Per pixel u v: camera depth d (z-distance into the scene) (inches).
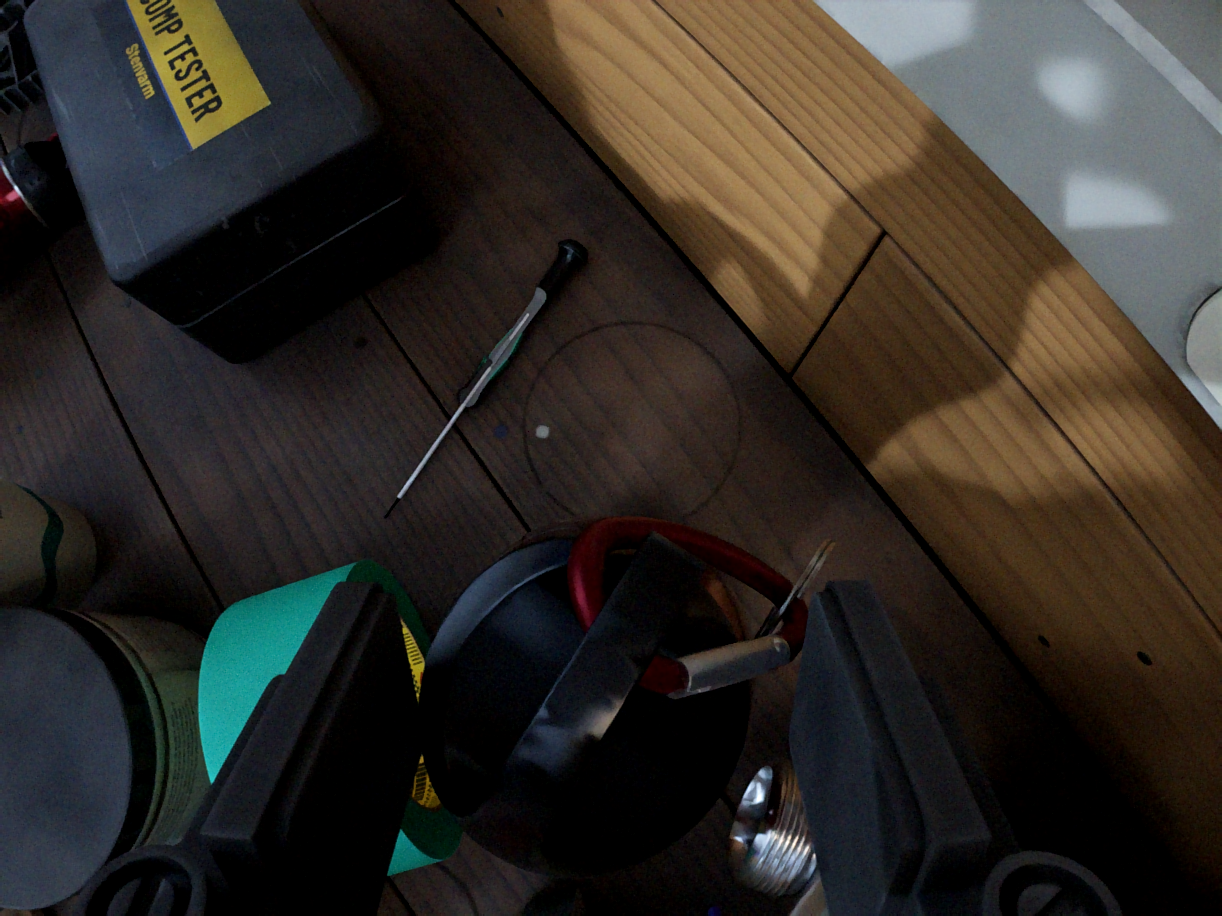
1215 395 4.24
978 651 12.26
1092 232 4.46
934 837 2.20
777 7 7.30
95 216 10.32
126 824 8.73
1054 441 7.86
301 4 11.25
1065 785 11.63
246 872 2.30
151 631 11.08
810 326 11.48
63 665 9.10
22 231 13.66
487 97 15.28
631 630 2.72
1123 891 11.11
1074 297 6.33
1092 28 3.55
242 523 13.08
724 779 3.75
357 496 13.17
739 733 3.78
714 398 13.49
